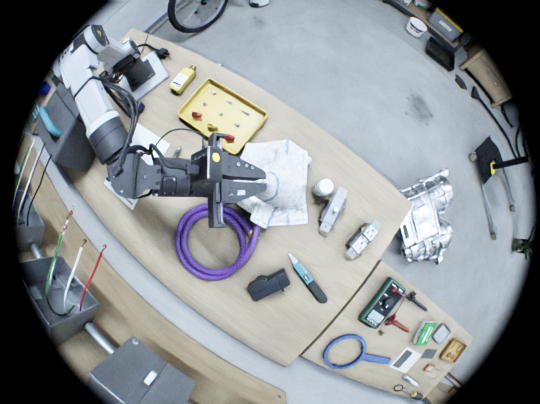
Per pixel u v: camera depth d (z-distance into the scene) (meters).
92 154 0.542
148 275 0.544
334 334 0.649
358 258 0.559
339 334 0.649
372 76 1.498
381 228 0.561
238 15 1.519
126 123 0.571
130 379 0.169
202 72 0.575
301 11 1.521
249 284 0.537
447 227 1.228
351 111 1.486
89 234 0.464
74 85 0.210
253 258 0.559
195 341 0.411
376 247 0.560
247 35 1.509
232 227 0.561
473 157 1.418
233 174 0.378
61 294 0.229
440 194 1.207
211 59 1.500
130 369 0.184
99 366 0.150
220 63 1.487
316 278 0.557
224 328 0.552
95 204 0.562
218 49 1.504
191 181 0.297
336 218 0.533
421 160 1.476
